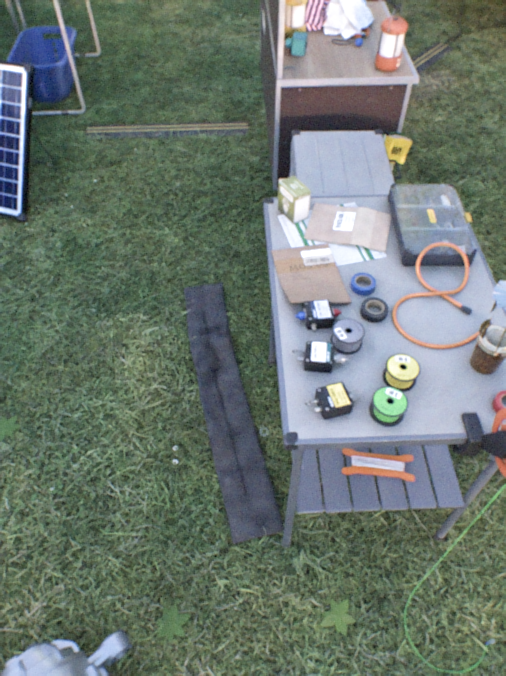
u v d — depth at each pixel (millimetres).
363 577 1610
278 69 1884
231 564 1634
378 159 1766
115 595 1584
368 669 1457
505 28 3803
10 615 1547
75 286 2330
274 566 1630
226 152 2921
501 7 4007
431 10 3954
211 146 2956
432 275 1354
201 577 1592
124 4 4072
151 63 3515
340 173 1722
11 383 2018
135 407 1966
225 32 3791
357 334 1190
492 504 1742
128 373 2056
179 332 2175
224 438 1858
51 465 1826
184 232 2536
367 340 1231
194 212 2586
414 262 1363
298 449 1093
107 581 1607
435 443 1095
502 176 2773
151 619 1545
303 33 1983
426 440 1084
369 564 1631
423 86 3331
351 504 1450
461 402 1132
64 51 3398
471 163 2829
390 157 2029
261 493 1741
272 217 1490
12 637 1516
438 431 1091
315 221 1471
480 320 1265
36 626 1535
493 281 1339
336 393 1105
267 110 2469
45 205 2647
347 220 1467
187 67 3472
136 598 1578
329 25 2117
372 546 1656
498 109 3140
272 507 1711
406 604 1565
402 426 1098
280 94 1950
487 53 3579
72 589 1583
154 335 2166
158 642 1509
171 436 1895
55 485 1788
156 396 1994
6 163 2515
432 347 1213
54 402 1981
